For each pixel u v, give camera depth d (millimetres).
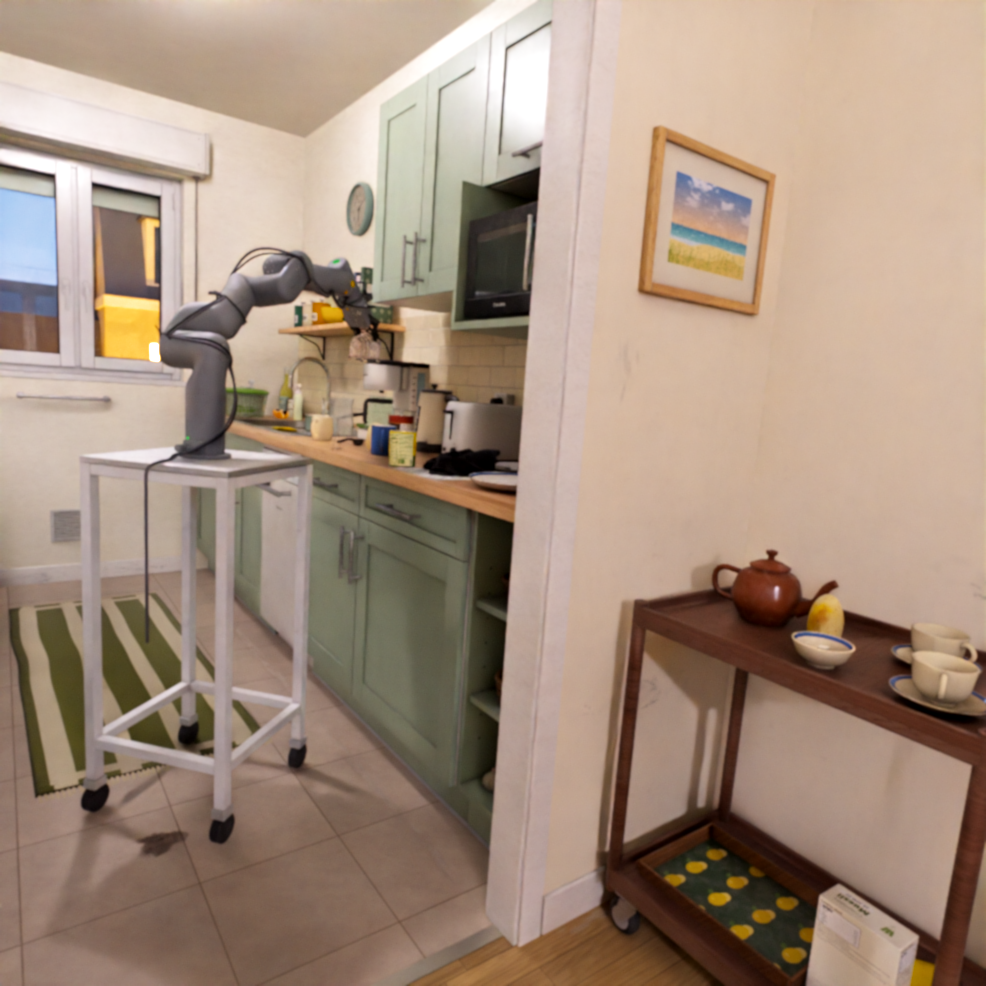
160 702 1934
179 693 2011
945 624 1322
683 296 1371
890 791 1415
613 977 1355
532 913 1415
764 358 1597
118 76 3276
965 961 1269
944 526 1319
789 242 1558
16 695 2325
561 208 1222
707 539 1580
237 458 1759
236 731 2181
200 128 3617
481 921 1475
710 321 1462
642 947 1434
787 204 1554
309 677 2625
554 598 1306
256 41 2840
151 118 3481
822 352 1503
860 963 1118
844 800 1494
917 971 1248
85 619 1664
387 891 1543
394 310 3115
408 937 1418
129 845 1634
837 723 1502
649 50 1241
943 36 1294
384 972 1330
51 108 3135
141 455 1685
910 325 1357
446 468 1779
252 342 3948
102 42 2943
